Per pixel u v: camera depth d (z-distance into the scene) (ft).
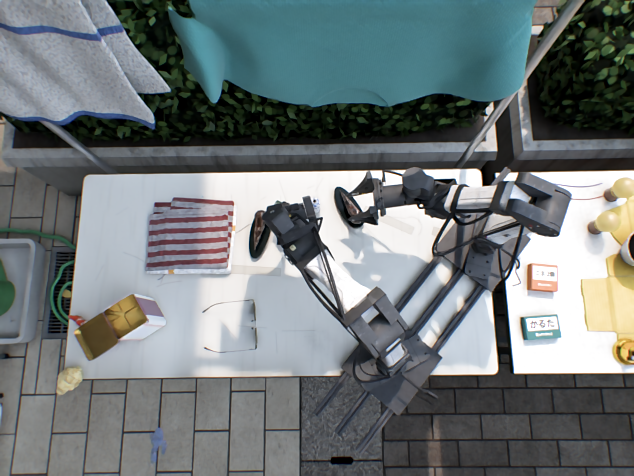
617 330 4.553
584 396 6.620
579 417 6.573
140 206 4.750
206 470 6.484
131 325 4.494
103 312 4.087
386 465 6.465
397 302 4.514
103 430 6.611
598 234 4.761
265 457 6.508
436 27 2.439
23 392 6.734
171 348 4.452
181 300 4.546
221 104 5.044
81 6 2.259
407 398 4.245
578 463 6.442
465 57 2.688
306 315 4.500
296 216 3.924
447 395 6.645
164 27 4.404
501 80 2.752
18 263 7.085
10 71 2.826
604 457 6.454
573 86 5.061
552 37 2.889
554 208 3.227
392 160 5.963
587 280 4.656
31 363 6.816
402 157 5.904
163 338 4.473
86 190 4.794
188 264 4.477
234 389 6.701
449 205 3.717
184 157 5.868
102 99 3.224
